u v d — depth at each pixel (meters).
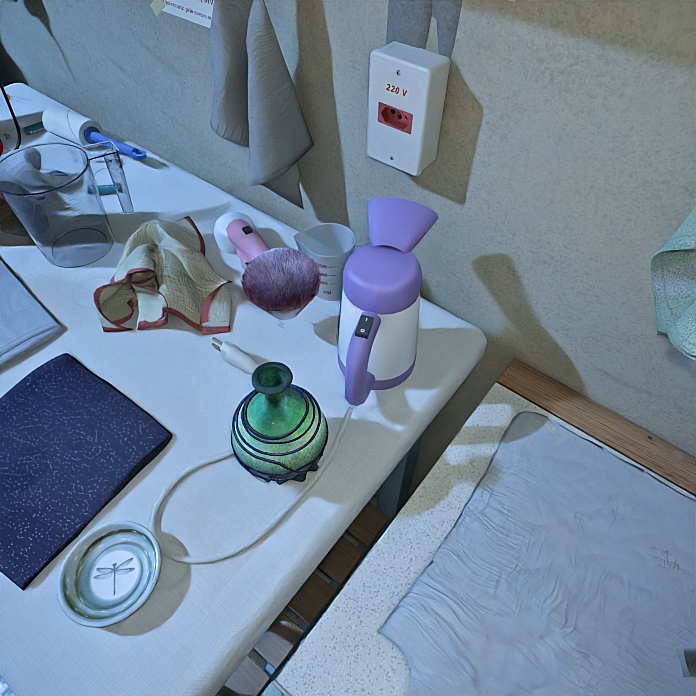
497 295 0.691
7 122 1.059
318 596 1.077
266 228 0.854
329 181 0.759
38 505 0.558
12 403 0.629
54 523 0.545
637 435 0.664
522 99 0.511
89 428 0.606
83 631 0.490
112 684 0.464
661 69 0.424
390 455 0.607
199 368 0.679
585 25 0.439
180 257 0.730
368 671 0.506
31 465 0.585
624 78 0.445
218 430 0.622
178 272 0.725
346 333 0.609
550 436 0.663
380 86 0.552
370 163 0.688
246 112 0.680
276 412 0.511
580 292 0.606
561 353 0.683
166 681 0.466
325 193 0.781
